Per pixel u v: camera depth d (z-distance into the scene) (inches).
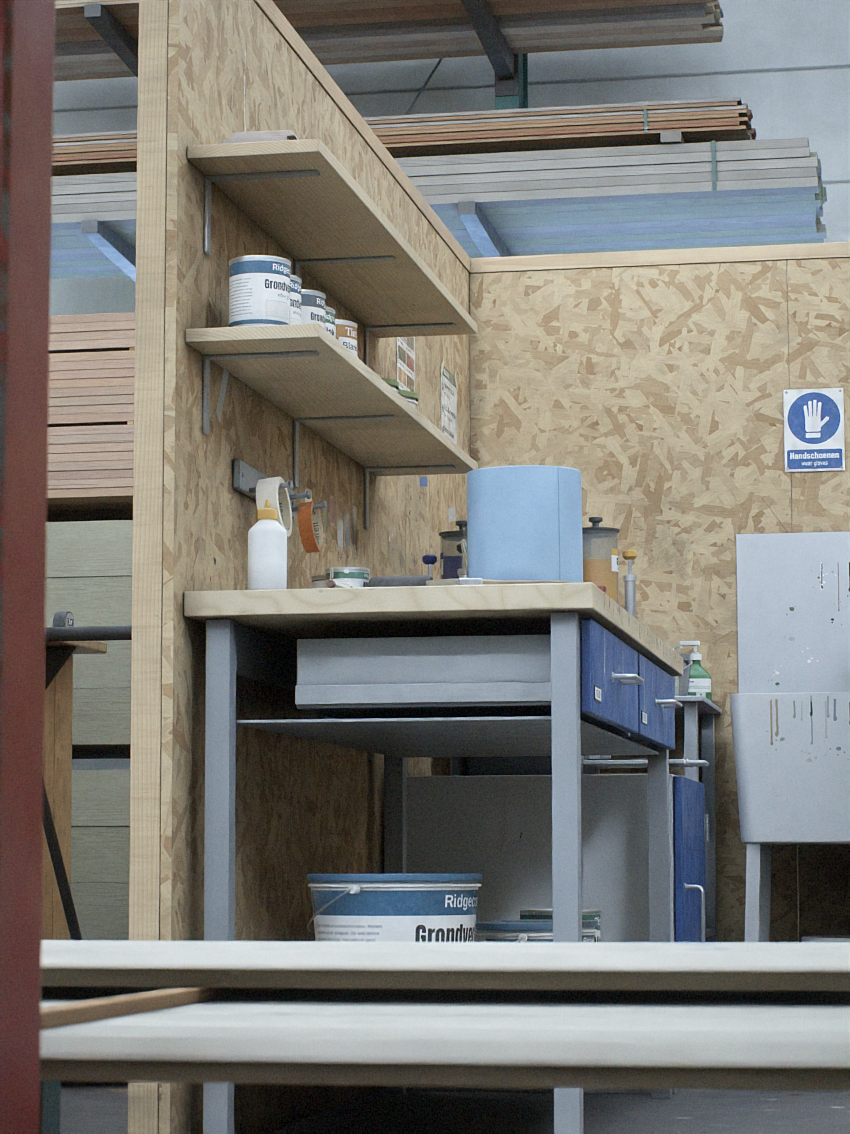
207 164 170.56
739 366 267.68
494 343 272.64
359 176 221.40
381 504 227.21
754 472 266.23
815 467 264.99
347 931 166.98
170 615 164.03
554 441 270.36
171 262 166.53
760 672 263.78
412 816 223.32
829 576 263.55
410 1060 50.69
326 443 206.94
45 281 46.03
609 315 270.73
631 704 184.75
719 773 263.60
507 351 272.29
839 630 262.79
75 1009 55.91
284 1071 51.63
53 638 218.44
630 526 267.96
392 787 219.50
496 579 171.30
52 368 333.98
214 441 174.39
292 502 192.95
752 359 267.51
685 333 269.07
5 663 43.60
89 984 66.12
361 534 218.92
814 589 263.69
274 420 190.59
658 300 269.96
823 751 238.82
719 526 266.29
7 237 44.22
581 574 173.39
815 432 265.37
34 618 45.07
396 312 216.27
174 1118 161.51
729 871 262.36
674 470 267.75
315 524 192.24
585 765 229.85
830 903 260.20
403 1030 53.77
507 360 272.19
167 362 165.86
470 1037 51.49
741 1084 49.99
